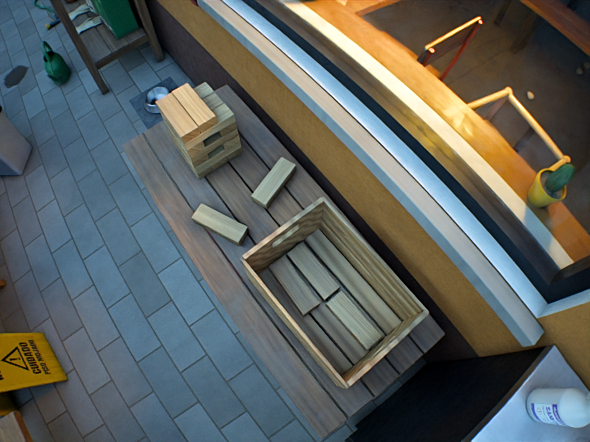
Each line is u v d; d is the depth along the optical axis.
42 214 1.770
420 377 1.386
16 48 2.329
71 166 1.886
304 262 1.151
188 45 1.740
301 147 1.326
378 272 1.051
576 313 0.598
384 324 1.117
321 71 0.973
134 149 1.363
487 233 0.798
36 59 2.261
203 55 1.635
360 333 1.069
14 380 1.168
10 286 1.608
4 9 2.556
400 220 1.029
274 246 1.069
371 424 1.264
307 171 1.420
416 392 1.237
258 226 1.248
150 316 1.587
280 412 1.446
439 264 0.980
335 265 1.188
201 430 1.405
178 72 2.152
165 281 1.652
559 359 0.683
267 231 1.242
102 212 1.780
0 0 2.615
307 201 1.287
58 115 2.035
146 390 1.460
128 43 1.921
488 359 0.974
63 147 1.937
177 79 2.128
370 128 0.901
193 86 2.104
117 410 1.416
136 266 1.676
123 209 1.788
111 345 1.529
